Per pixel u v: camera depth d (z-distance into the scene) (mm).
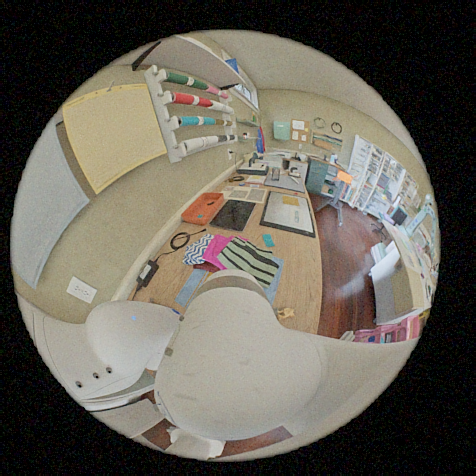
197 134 492
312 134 1407
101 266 261
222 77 238
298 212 506
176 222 582
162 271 417
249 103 886
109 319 53
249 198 649
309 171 1870
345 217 1604
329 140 1242
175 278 391
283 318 260
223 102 480
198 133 494
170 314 141
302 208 524
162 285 378
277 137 1772
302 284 307
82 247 186
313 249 376
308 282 306
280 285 322
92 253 224
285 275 339
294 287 308
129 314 74
